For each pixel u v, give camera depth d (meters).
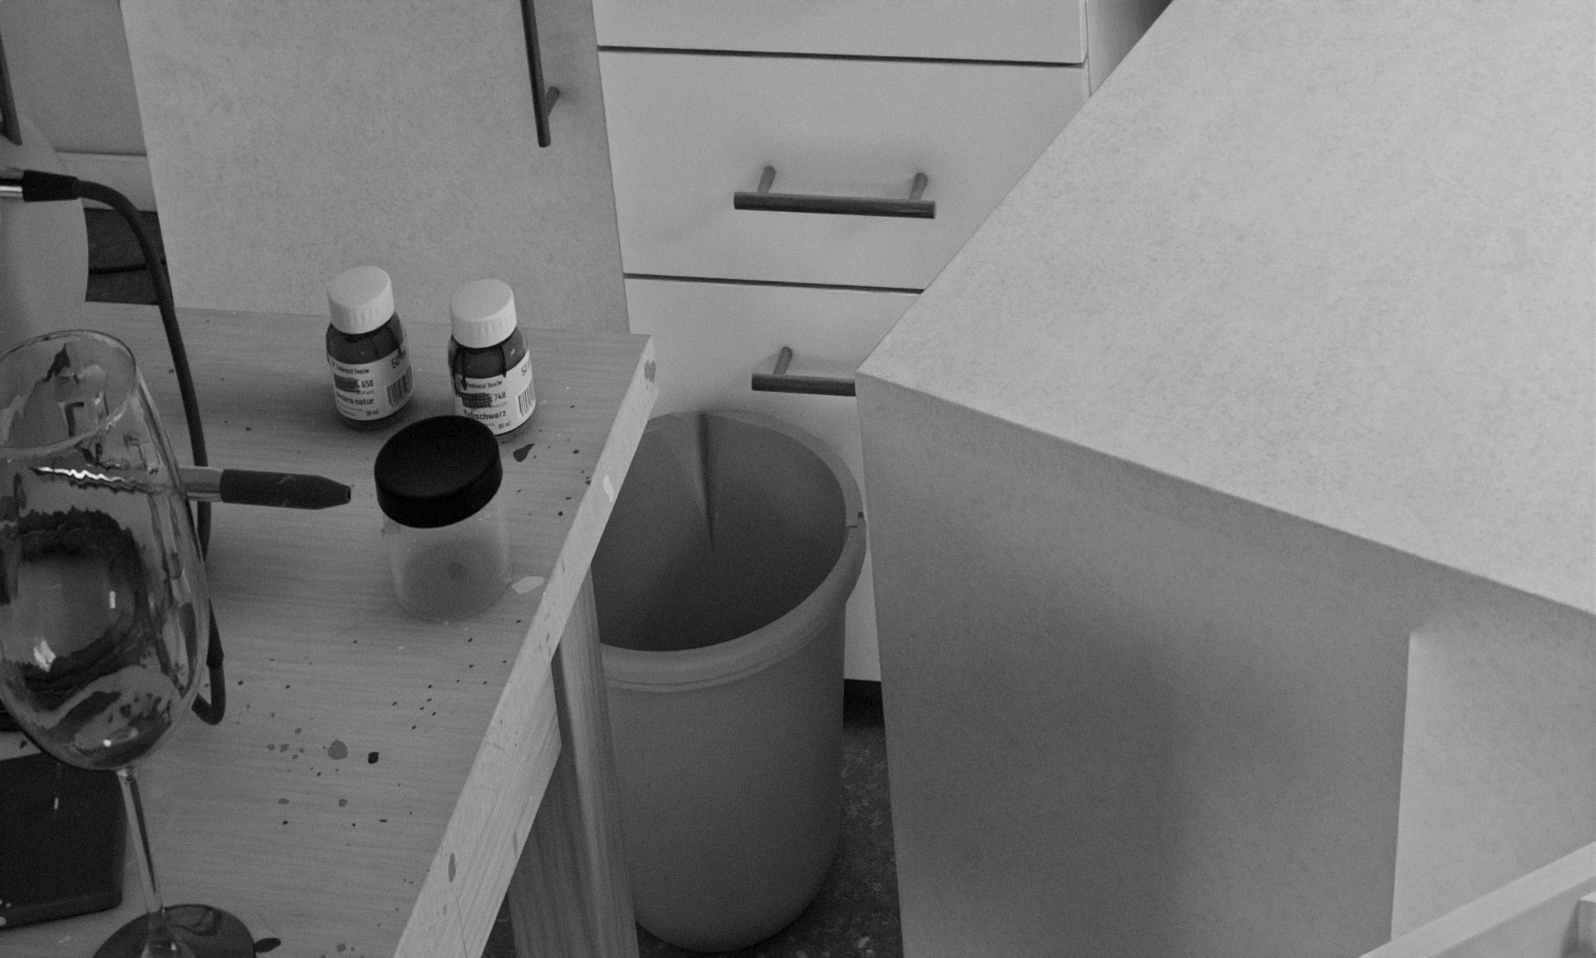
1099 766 1.817
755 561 2.936
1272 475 1.694
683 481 2.919
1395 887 1.733
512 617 1.692
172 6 3.115
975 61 2.746
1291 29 1.995
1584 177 1.851
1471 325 1.765
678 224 2.878
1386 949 1.468
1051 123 2.747
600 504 1.780
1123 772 1.809
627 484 2.905
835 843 2.893
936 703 1.868
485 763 1.627
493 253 3.148
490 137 3.093
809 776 2.805
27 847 1.588
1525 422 1.702
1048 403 1.757
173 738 1.653
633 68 2.821
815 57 2.778
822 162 2.816
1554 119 1.895
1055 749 1.831
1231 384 1.752
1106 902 1.857
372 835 1.586
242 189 3.186
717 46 2.792
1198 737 1.768
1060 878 1.869
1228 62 1.976
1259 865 1.781
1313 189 1.872
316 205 3.174
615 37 2.812
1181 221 1.864
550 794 1.906
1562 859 1.496
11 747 1.662
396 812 1.596
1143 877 1.833
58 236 1.777
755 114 2.811
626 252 2.903
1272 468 1.698
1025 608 1.800
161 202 3.216
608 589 2.920
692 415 2.915
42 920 1.566
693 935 2.848
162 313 1.718
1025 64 2.734
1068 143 1.933
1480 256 1.809
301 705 1.661
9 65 3.830
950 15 2.726
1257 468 1.699
